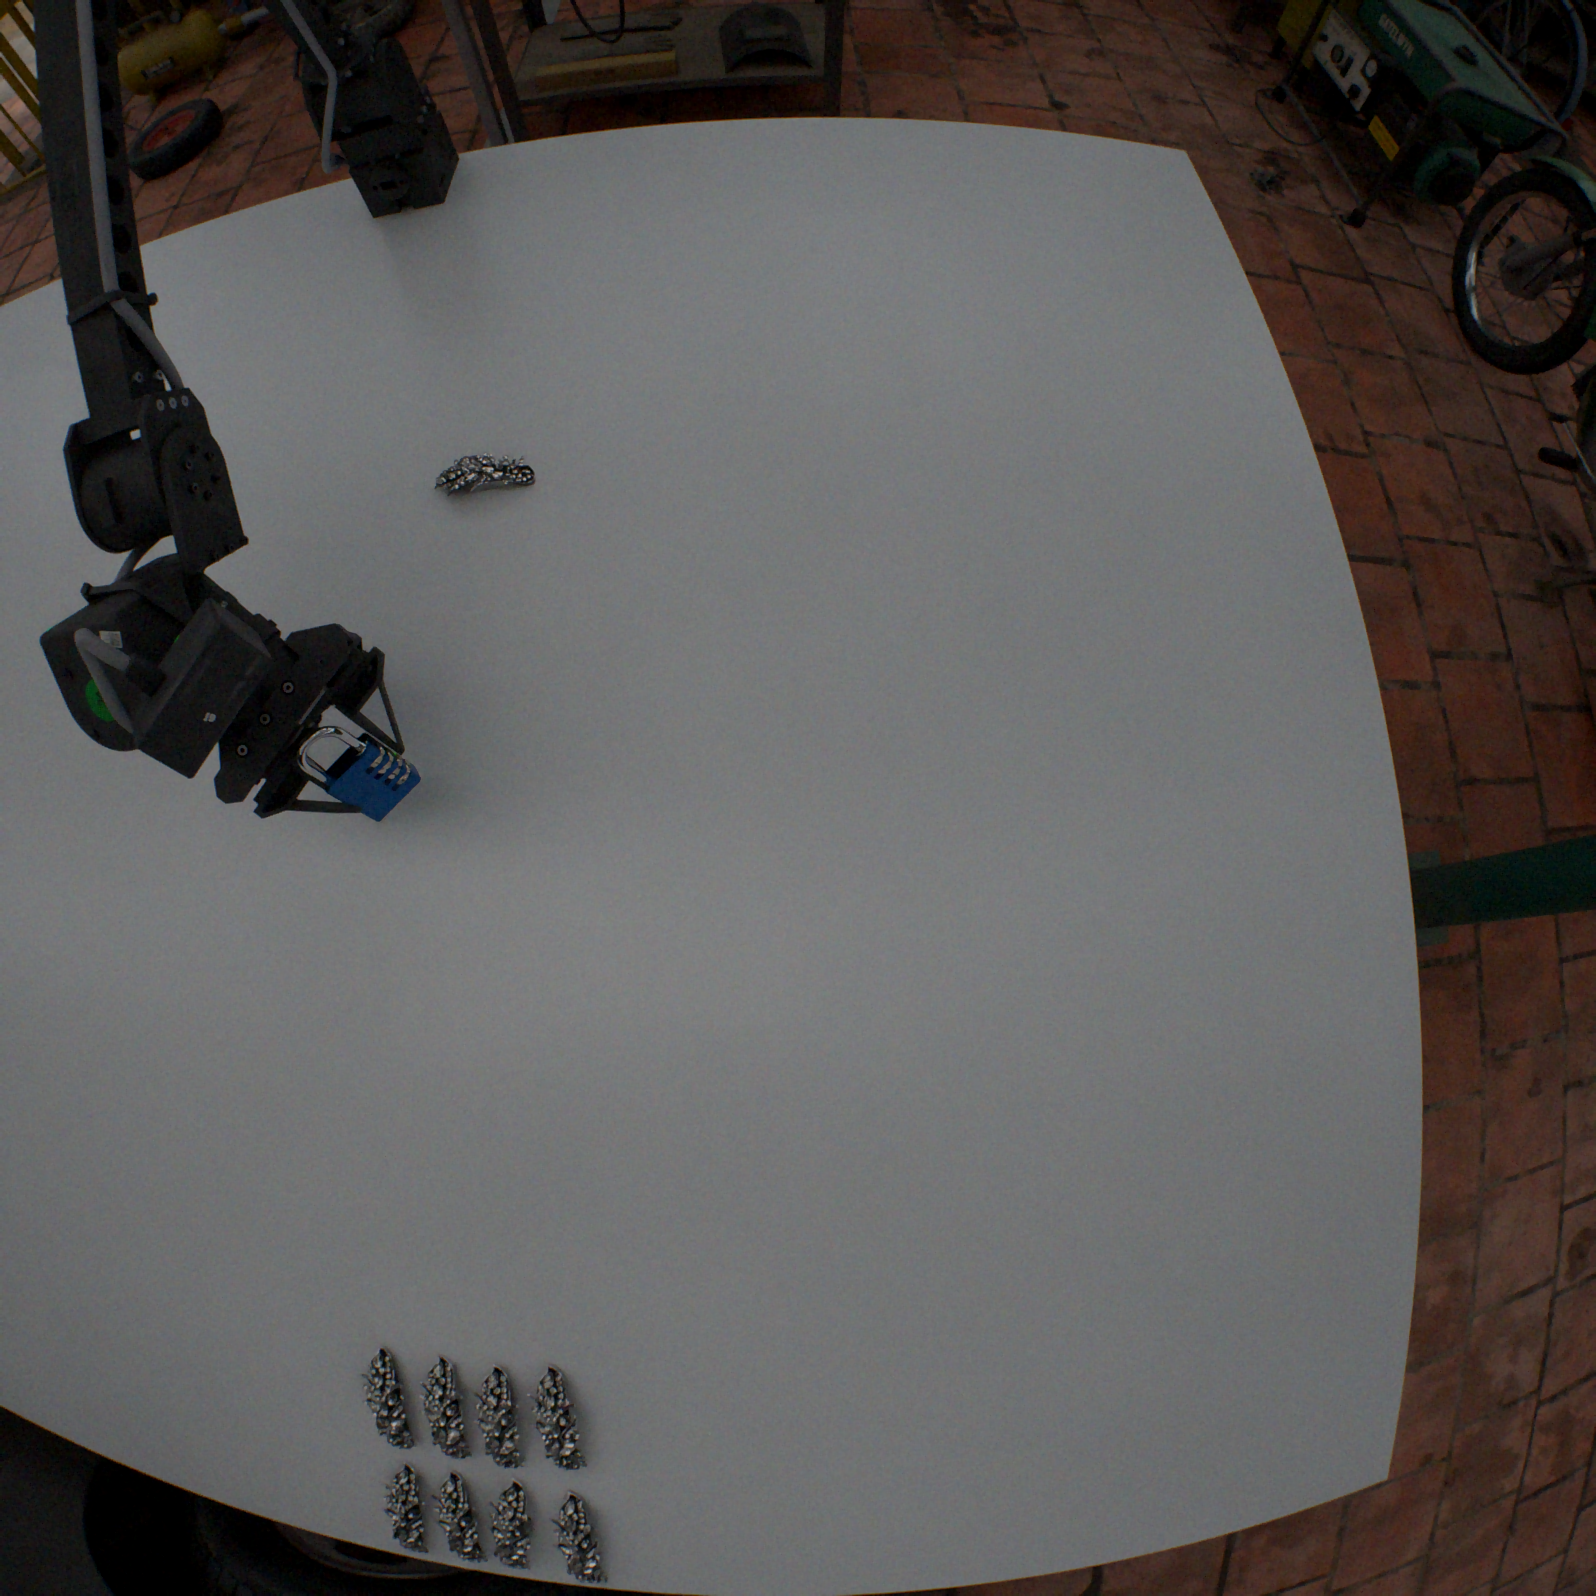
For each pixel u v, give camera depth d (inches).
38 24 7.46
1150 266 24.19
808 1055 18.58
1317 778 19.79
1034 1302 16.94
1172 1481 15.37
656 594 21.35
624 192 25.38
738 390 22.89
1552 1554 31.89
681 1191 17.86
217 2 86.73
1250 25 74.75
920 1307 17.03
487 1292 17.23
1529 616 52.51
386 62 18.97
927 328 23.39
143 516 12.52
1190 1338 16.44
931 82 68.00
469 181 26.02
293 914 19.55
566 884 19.63
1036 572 21.30
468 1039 18.77
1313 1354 16.02
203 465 13.25
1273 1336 16.27
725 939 19.25
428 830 20.01
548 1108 18.36
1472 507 55.00
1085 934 19.05
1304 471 22.10
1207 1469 15.38
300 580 21.86
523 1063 18.63
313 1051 18.69
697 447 22.43
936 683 20.61
